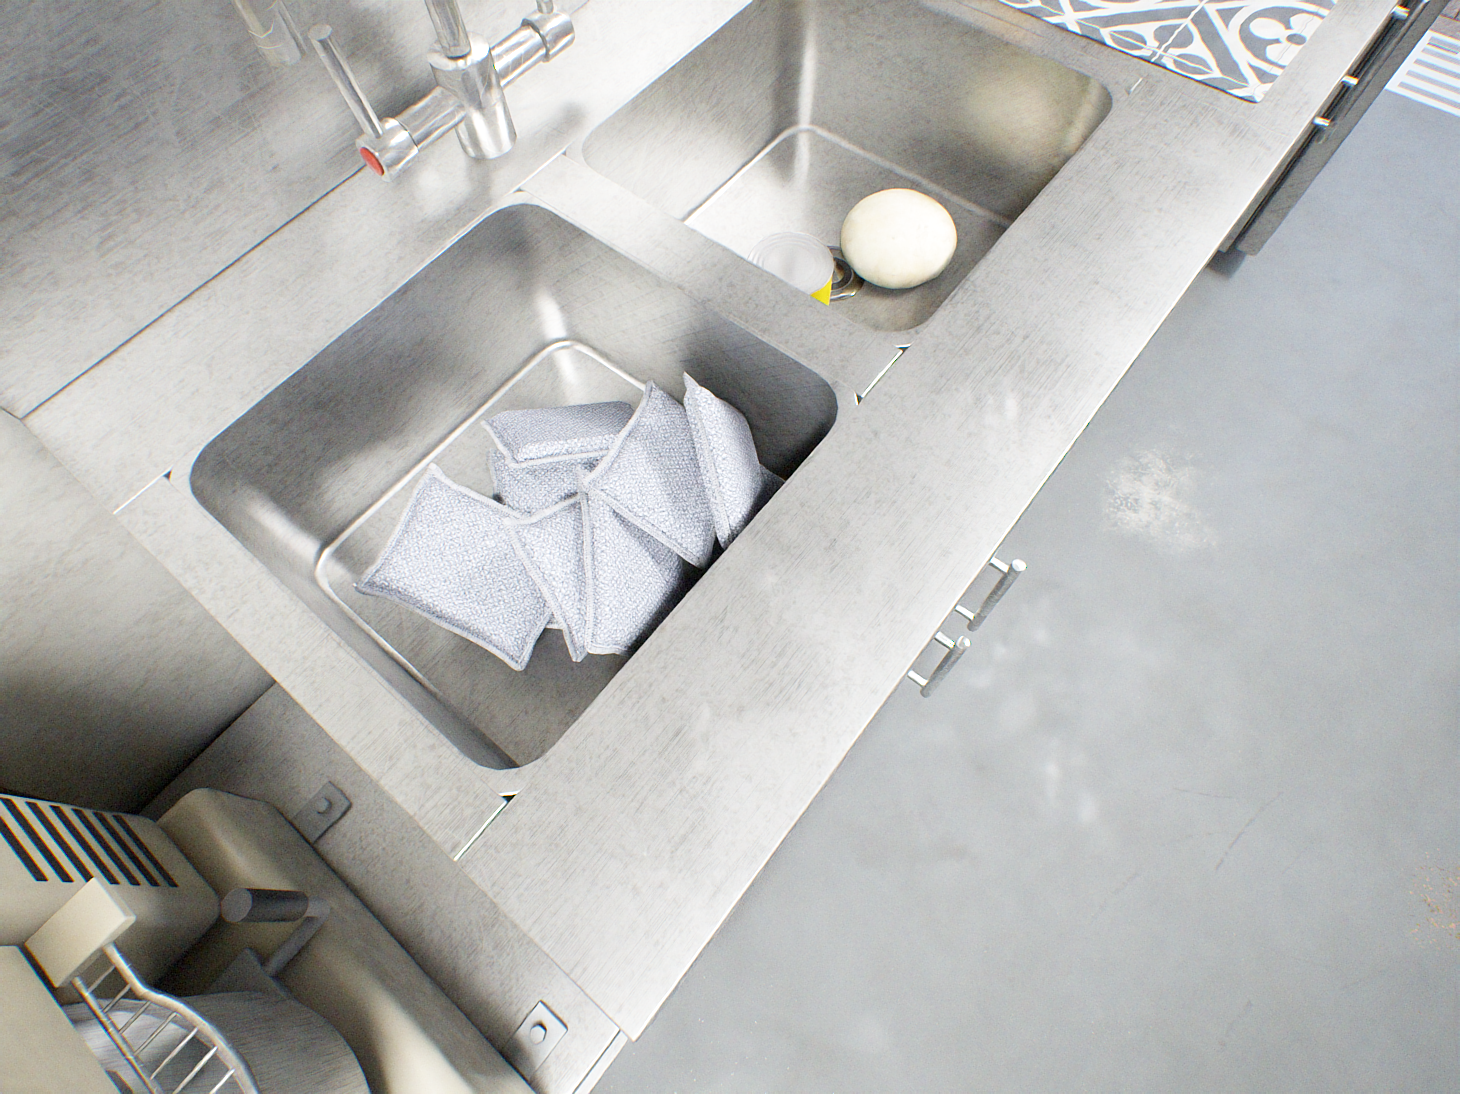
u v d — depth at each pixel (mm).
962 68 724
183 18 494
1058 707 1327
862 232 761
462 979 792
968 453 506
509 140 642
